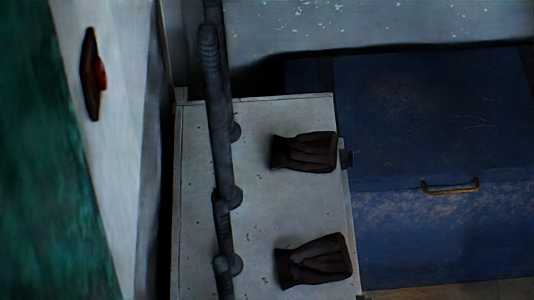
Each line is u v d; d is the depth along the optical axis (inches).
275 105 80.58
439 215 97.31
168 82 84.08
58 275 38.75
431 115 98.18
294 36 103.86
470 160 94.41
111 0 56.81
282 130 78.75
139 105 66.13
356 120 97.25
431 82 101.34
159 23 79.83
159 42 79.85
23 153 34.73
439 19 104.88
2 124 32.20
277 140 77.45
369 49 106.38
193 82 106.08
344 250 69.89
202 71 64.90
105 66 53.65
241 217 72.65
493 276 105.18
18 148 34.08
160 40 80.63
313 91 99.68
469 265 103.32
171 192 82.03
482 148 95.52
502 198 96.88
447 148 95.31
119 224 54.76
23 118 35.04
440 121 97.69
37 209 36.20
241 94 108.19
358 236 97.81
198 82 106.23
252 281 68.86
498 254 102.74
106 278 49.17
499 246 101.87
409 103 99.16
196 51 103.39
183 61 99.11
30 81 36.38
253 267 69.67
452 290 104.64
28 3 36.64
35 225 35.71
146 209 66.35
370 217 96.15
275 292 68.34
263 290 68.40
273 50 104.73
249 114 79.76
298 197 74.21
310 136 77.28
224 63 72.87
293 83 100.32
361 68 102.26
